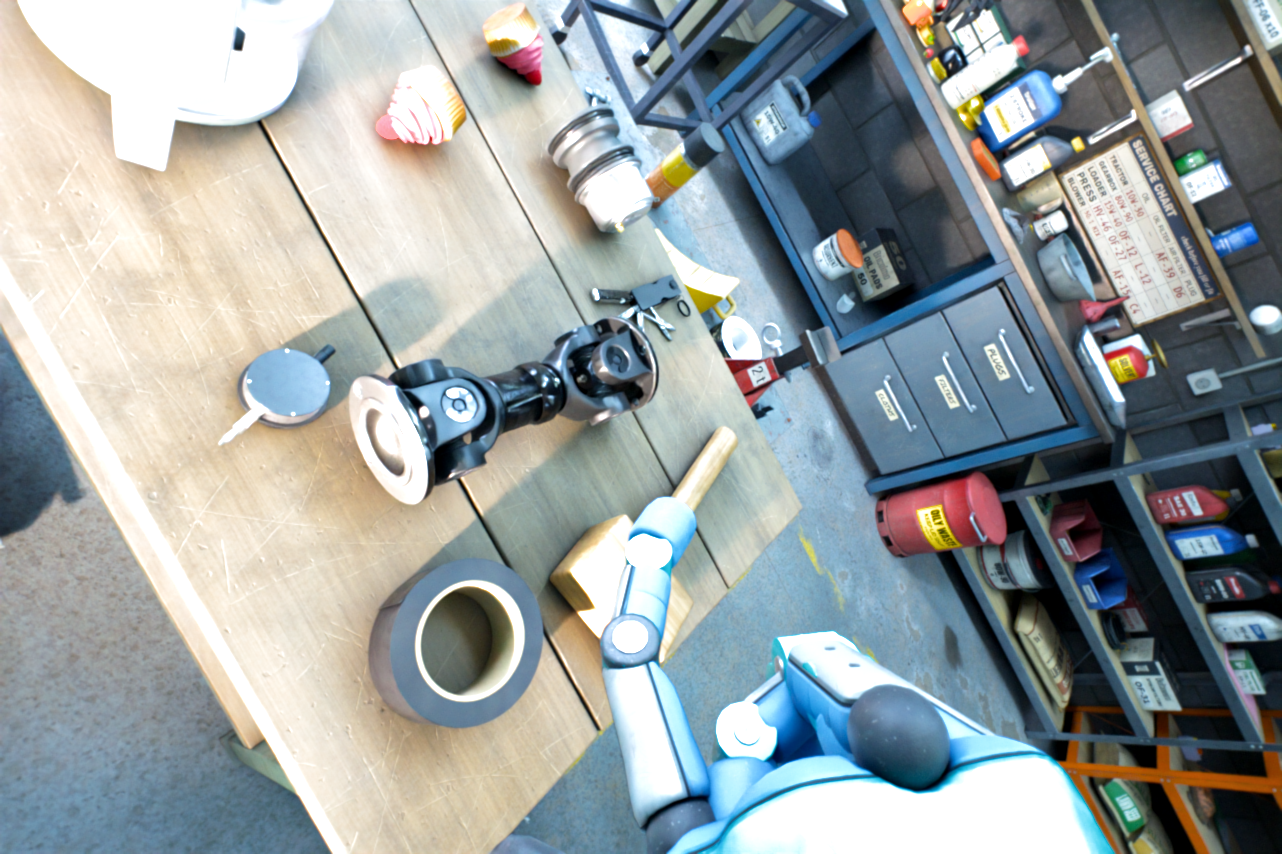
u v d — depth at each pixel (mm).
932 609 2565
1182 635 2590
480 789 443
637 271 753
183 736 927
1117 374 2091
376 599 438
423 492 419
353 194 531
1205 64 1949
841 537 2288
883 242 2501
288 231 483
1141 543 2561
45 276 375
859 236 2810
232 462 408
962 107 1947
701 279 1230
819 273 2398
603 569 505
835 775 94
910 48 1853
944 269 2640
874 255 2516
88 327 380
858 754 100
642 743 127
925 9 1842
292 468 430
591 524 584
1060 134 2234
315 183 511
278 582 403
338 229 511
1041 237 2158
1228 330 2147
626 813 1361
